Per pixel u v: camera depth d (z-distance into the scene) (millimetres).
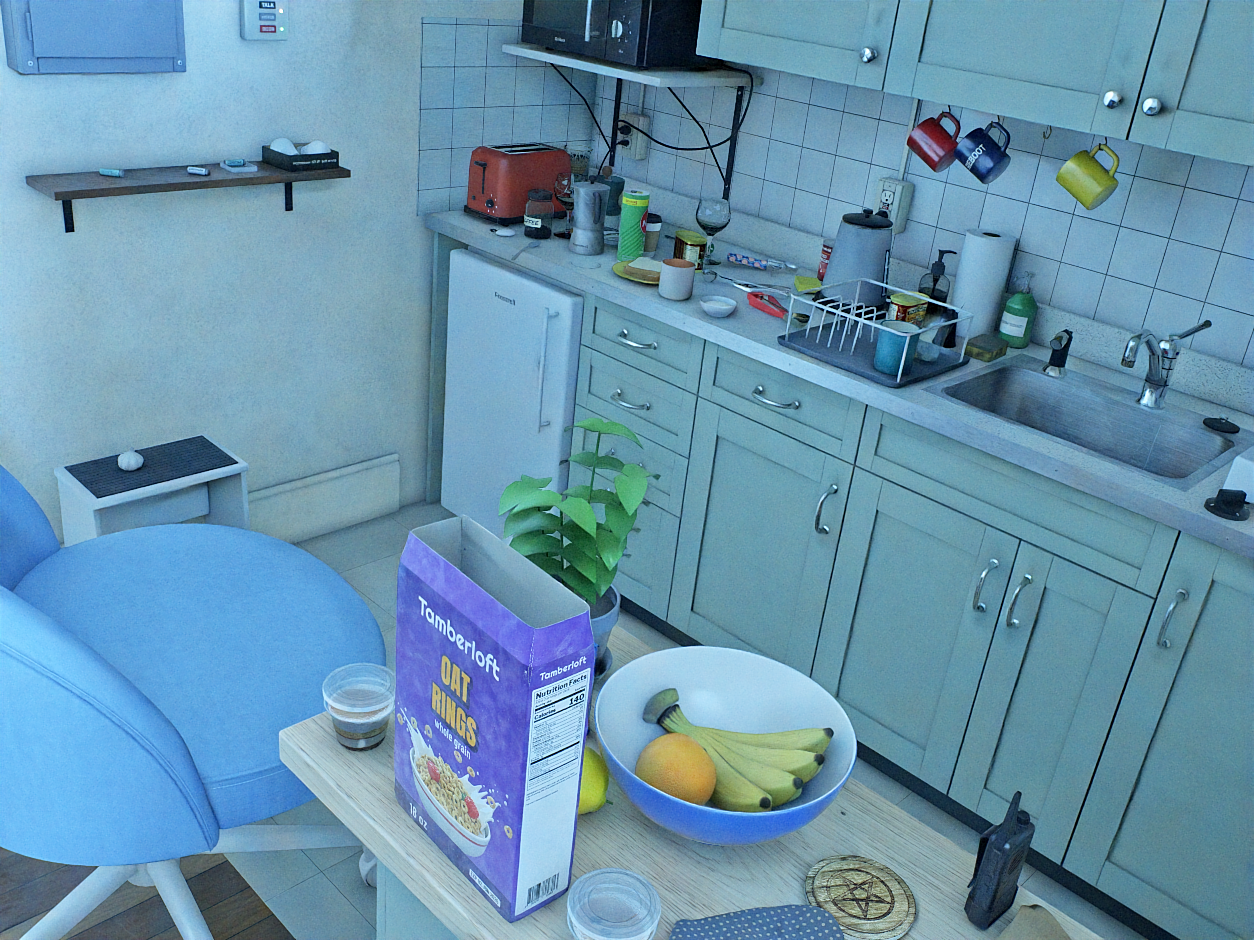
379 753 1136
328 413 3195
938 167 2510
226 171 2624
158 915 2038
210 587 1860
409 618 974
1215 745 1973
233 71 2639
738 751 1118
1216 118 1981
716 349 2559
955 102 2315
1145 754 2062
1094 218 2487
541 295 2899
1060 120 2174
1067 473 2004
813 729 1100
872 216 2645
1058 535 2080
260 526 3152
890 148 2797
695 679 1190
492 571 981
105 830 1451
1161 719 2032
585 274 2769
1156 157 2366
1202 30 1970
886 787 2562
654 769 1050
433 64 3013
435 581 929
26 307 2506
